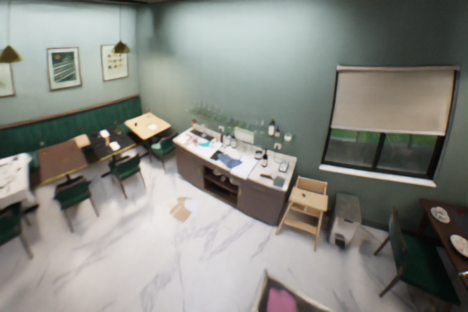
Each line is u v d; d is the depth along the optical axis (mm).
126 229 1151
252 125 2089
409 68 1086
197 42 2736
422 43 1027
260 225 1302
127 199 1615
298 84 1800
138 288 586
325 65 1642
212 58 2549
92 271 626
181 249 1010
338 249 802
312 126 1632
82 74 2722
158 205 1611
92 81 2871
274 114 1930
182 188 1994
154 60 3415
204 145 2157
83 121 2505
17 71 1753
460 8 796
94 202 1412
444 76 865
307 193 1235
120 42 2619
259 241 1088
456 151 637
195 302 533
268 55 2051
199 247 1047
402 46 1158
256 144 2020
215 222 1393
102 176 1911
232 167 1693
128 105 3413
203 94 2618
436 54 925
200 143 2201
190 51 2818
